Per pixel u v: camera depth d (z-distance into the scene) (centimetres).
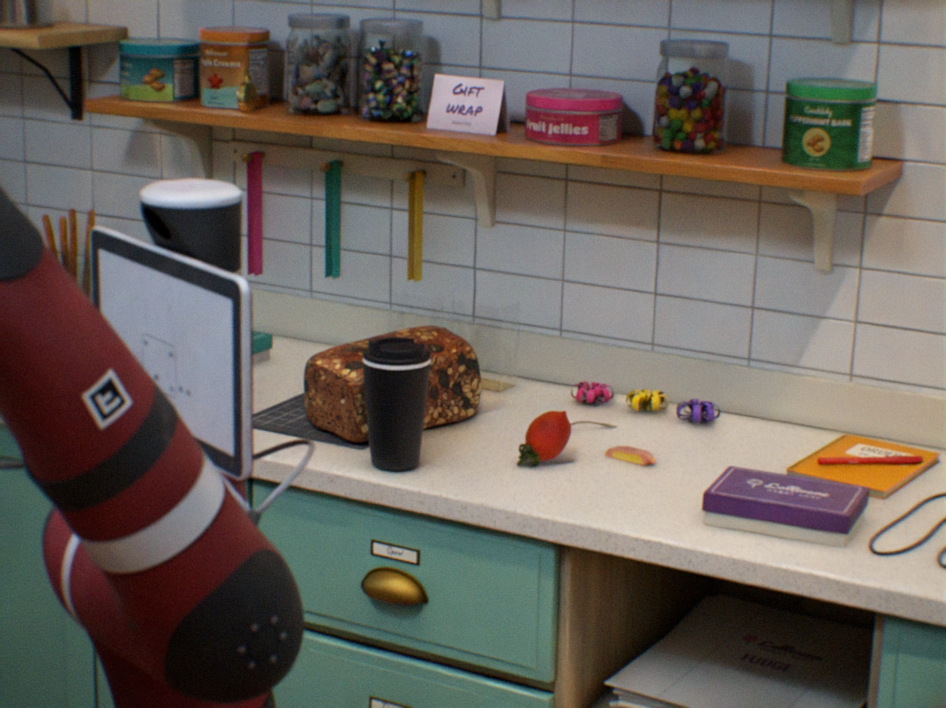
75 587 139.4
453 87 267.1
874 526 223.5
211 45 282.1
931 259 250.0
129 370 120.5
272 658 131.9
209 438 144.1
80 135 318.4
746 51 256.3
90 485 120.0
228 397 140.6
